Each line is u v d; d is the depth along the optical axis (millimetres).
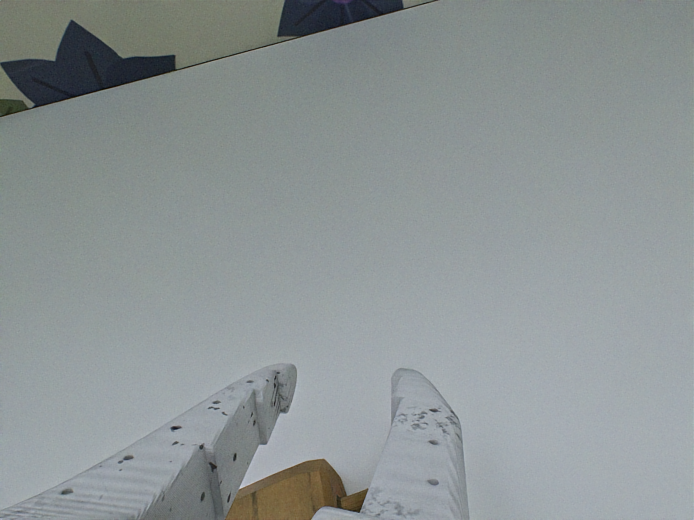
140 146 264
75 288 225
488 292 187
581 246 189
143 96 284
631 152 205
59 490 69
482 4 267
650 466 150
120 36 267
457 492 68
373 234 209
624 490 148
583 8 251
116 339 208
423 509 64
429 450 77
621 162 203
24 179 268
